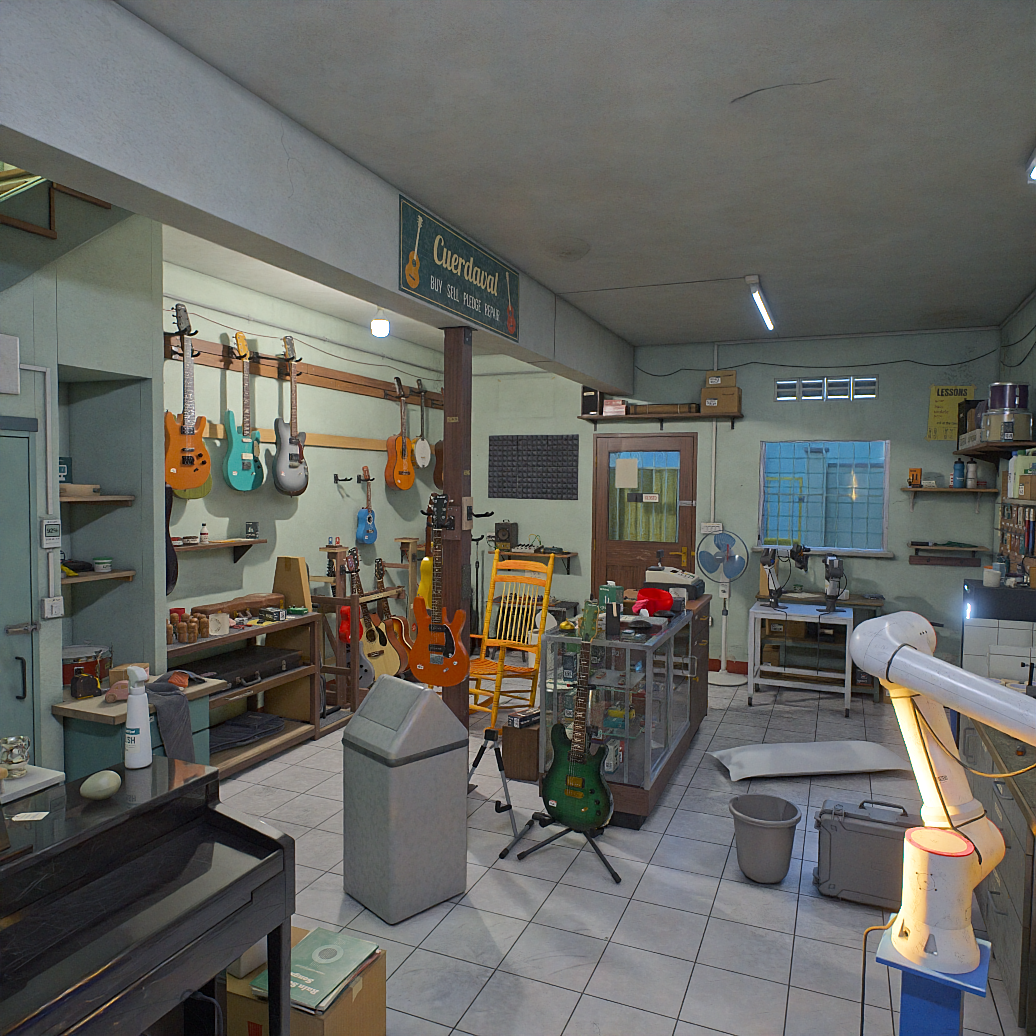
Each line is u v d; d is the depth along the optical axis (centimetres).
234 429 466.6
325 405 569.2
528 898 302.3
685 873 323.0
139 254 312.1
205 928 154.0
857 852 297.2
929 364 598.0
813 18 199.5
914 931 143.6
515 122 259.7
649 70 225.8
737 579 659.8
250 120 241.2
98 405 332.3
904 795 406.4
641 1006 240.6
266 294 507.4
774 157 285.1
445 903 298.1
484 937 276.1
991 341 581.5
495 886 311.0
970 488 574.0
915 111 248.5
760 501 653.3
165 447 400.2
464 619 381.9
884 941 149.0
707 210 341.7
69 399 339.0
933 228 361.8
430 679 387.4
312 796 397.0
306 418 549.5
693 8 195.9
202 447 420.0
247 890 164.7
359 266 297.3
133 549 327.6
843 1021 234.6
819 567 634.3
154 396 320.9
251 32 208.6
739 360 652.4
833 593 558.6
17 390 265.9
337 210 283.5
